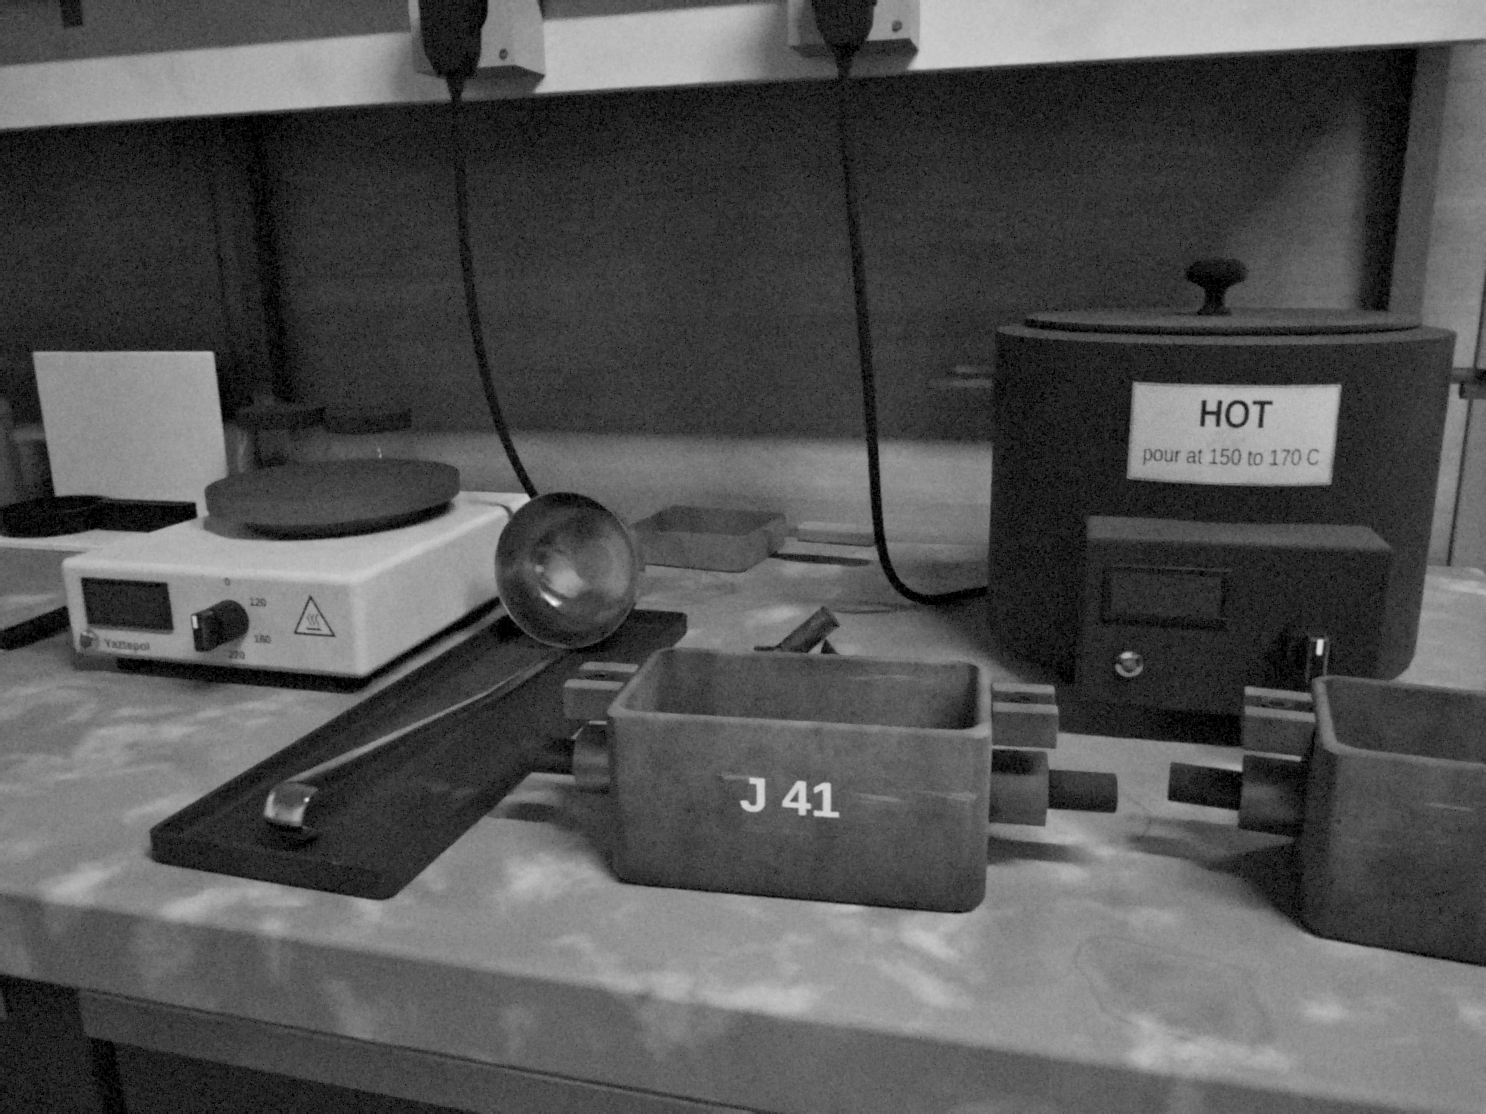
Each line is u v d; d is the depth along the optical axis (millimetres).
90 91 927
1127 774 572
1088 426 630
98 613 726
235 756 614
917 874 452
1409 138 849
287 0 865
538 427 1122
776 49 781
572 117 1040
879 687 519
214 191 1153
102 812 553
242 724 657
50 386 1166
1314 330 592
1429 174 851
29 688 720
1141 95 915
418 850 488
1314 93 884
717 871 469
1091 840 509
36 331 1251
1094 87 923
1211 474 599
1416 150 849
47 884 489
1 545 1085
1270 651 574
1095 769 579
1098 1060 373
